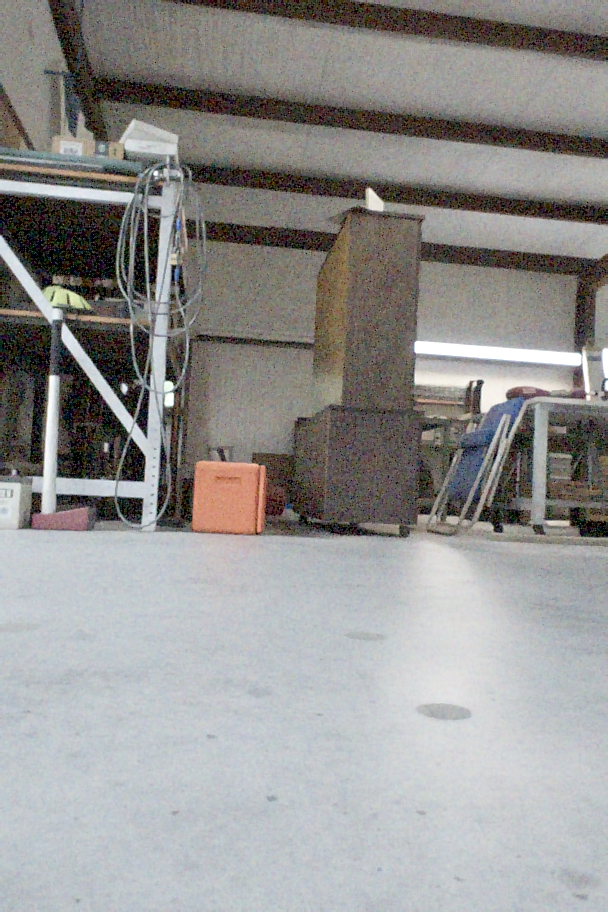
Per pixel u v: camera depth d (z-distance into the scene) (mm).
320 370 4300
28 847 357
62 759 472
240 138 7195
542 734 575
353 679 718
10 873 333
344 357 3531
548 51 5575
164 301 2995
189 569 1620
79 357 2891
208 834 380
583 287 9699
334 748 519
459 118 6789
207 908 313
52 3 5153
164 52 5995
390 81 6261
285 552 2221
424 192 8123
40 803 406
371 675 737
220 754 496
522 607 1285
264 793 435
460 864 362
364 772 476
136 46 5943
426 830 397
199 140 7254
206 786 441
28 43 4730
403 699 655
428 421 5878
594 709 654
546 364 9832
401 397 3561
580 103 6441
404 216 3597
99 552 1915
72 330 3139
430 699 659
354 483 3374
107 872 338
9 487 2630
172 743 512
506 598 1397
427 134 6726
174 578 1446
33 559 1664
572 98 6380
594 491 5571
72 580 1340
